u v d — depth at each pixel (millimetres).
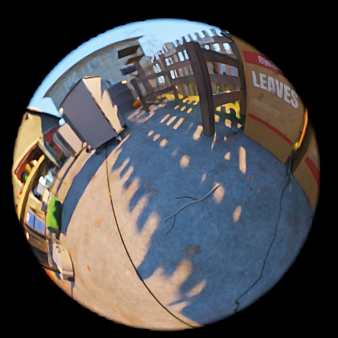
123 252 337
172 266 263
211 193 389
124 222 430
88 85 409
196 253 270
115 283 224
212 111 447
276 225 179
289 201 181
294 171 195
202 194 400
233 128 568
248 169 379
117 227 423
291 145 171
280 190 241
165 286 207
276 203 229
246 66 122
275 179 282
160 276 243
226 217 312
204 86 320
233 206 324
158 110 1219
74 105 477
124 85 1497
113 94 1516
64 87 1703
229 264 198
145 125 1001
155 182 513
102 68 2662
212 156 493
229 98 452
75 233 465
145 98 1166
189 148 579
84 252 355
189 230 334
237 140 500
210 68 554
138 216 430
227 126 602
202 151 534
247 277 116
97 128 780
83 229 469
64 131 1093
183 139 646
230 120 638
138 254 321
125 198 514
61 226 568
